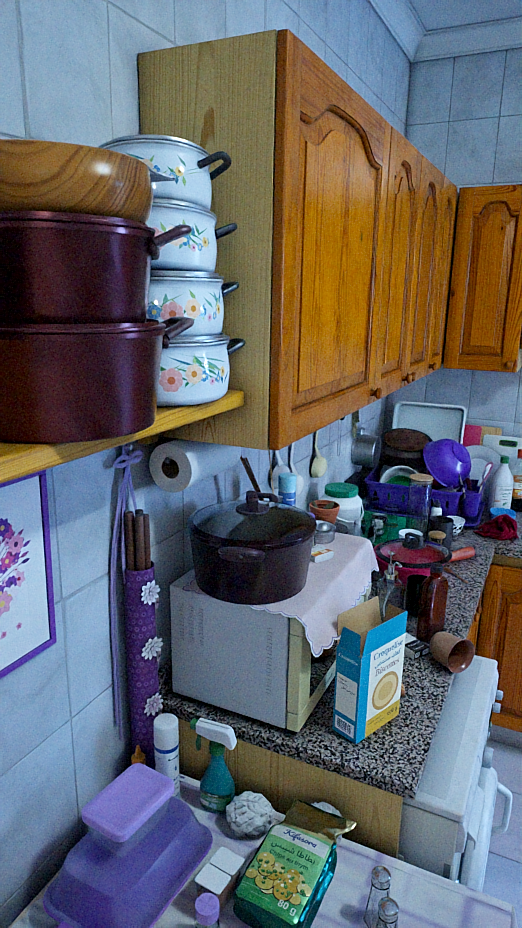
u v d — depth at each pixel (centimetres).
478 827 128.2
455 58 258.7
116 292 74.2
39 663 110.2
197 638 138.1
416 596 180.6
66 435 74.3
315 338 128.7
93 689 125.2
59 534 110.5
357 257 145.9
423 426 289.5
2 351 70.2
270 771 134.8
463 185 268.5
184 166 93.5
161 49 109.9
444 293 248.2
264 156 106.4
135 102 113.5
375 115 143.8
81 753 124.4
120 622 130.5
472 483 273.9
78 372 72.1
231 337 117.1
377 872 106.8
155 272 94.1
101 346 72.4
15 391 71.8
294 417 123.8
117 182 70.4
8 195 66.7
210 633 136.2
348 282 142.6
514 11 236.3
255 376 116.8
